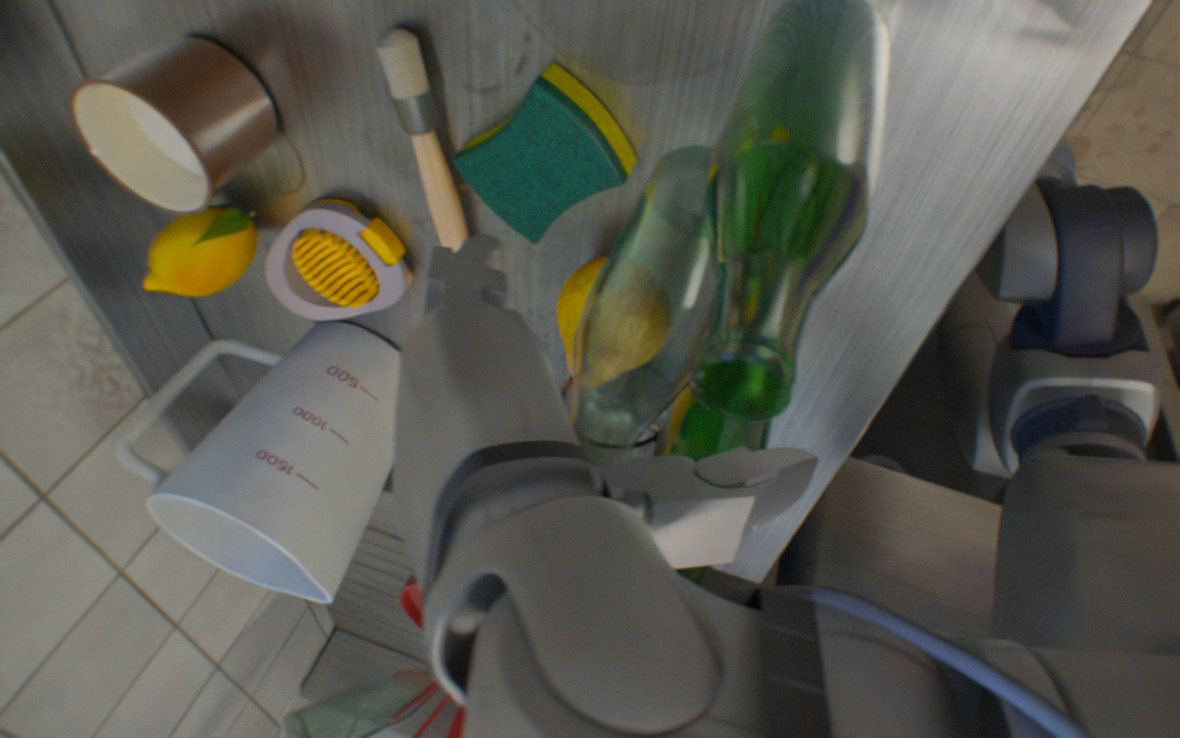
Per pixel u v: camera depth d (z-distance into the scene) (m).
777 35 0.320
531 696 0.115
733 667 0.129
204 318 0.650
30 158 0.449
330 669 1.192
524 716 0.111
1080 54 0.289
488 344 0.188
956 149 0.332
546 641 0.122
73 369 0.551
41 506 0.561
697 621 0.131
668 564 0.147
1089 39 0.284
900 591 0.857
